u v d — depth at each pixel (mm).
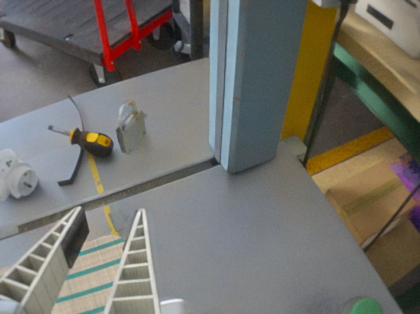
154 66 1942
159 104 590
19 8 1883
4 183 445
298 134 772
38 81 1893
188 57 1727
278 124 451
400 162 1256
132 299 116
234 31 326
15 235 434
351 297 377
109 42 1548
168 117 571
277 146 490
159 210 463
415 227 1069
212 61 406
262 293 389
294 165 508
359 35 565
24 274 129
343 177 1218
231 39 339
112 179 494
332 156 1531
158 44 2012
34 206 463
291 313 370
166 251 426
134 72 1911
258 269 409
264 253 422
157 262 416
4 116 1716
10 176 442
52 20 1736
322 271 403
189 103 591
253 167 507
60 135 549
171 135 546
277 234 439
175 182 491
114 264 411
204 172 502
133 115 504
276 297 385
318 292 385
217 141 485
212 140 509
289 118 711
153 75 640
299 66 605
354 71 647
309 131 896
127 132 494
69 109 587
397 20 530
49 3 1888
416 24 496
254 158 487
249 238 436
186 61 1719
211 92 446
